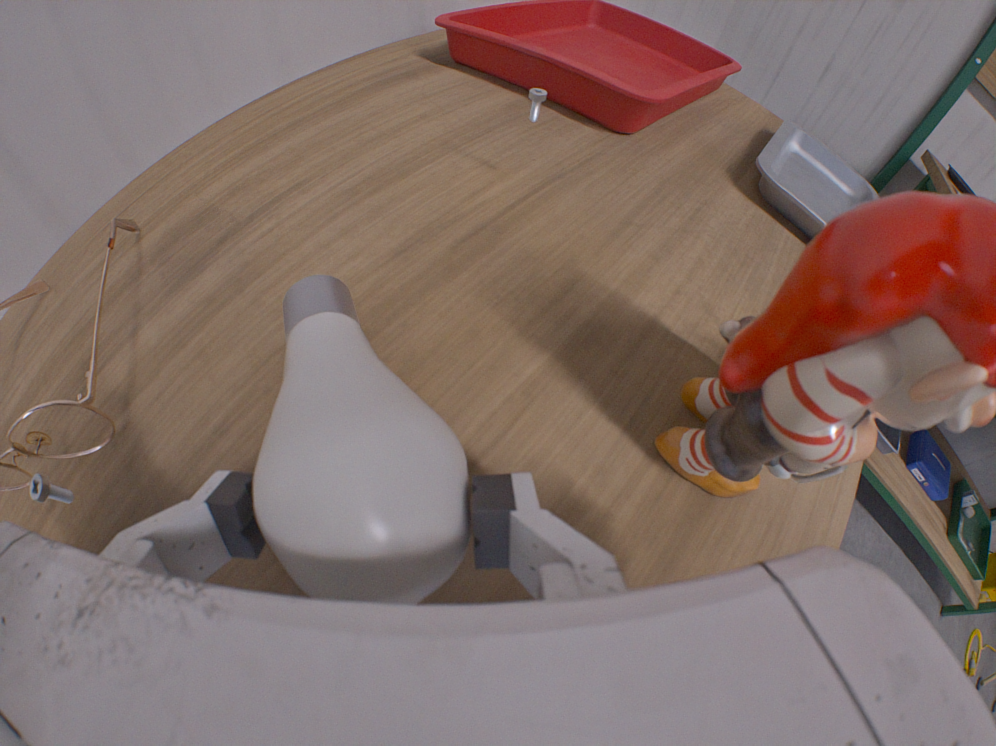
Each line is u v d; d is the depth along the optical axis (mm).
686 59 303
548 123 219
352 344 105
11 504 83
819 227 199
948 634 889
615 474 134
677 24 615
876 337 56
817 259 57
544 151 204
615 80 186
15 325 116
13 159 76
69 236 149
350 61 243
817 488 142
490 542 83
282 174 176
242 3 144
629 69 279
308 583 68
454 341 147
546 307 158
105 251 145
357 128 198
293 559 68
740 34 785
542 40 286
